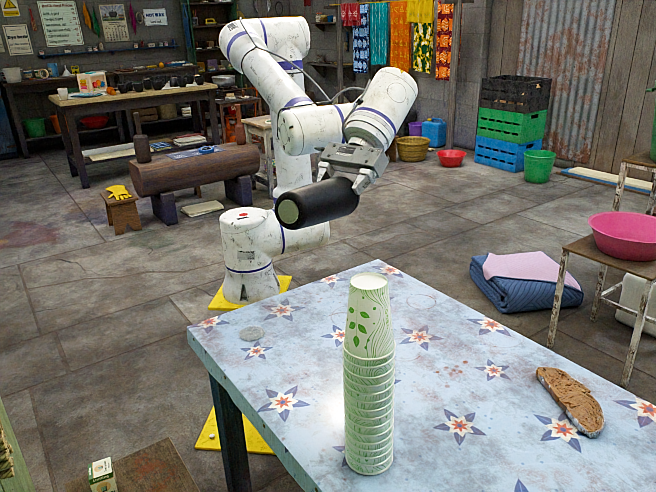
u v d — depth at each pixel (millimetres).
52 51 6241
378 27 6015
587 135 4585
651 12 3931
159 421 2012
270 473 1765
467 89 5450
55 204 4461
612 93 4328
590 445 873
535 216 3807
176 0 6851
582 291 2602
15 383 2253
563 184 4455
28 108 6290
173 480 1222
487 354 1113
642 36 4027
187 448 1880
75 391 2192
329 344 1168
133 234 3773
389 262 3202
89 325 2663
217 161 3969
